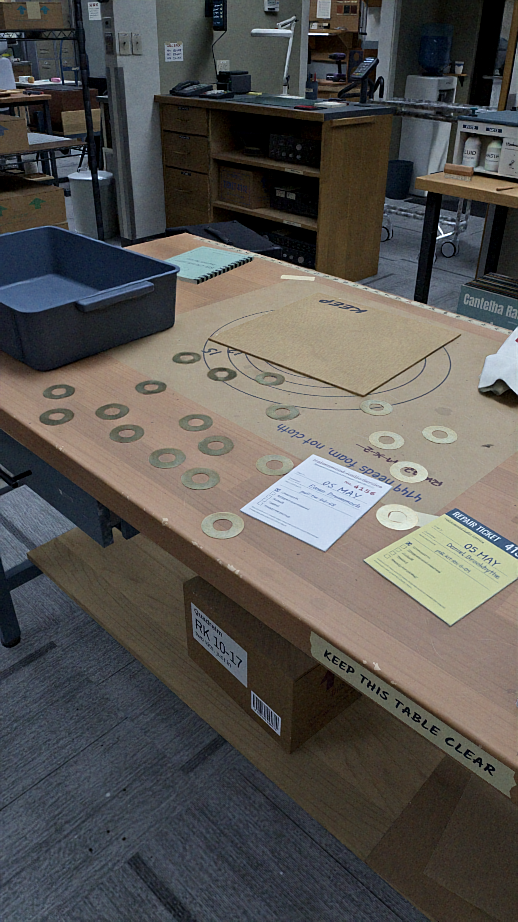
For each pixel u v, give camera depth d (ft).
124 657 5.376
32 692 5.072
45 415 2.915
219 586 2.214
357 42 20.887
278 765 3.834
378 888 3.929
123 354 3.456
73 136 18.756
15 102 17.252
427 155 19.094
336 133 11.164
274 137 12.181
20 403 3.008
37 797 4.371
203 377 3.246
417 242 15.695
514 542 2.249
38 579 6.105
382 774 3.792
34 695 5.050
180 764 4.600
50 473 3.226
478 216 17.993
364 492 2.464
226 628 3.905
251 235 9.736
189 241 5.235
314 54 22.119
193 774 4.539
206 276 4.435
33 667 5.271
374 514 2.368
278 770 3.807
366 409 2.998
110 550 5.375
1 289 4.230
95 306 3.211
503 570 2.121
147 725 4.855
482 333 3.766
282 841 4.163
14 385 3.154
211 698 4.214
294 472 2.566
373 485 2.501
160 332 3.703
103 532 3.076
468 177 7.502
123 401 3.035
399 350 3.512
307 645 1.984
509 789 1.607
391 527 2.304
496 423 2.917
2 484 7.336
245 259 4.765
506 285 8.665
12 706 4.962
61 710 4.944
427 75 18.369
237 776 4.532
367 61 11.644
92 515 3.065
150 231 14.560
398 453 2.702
